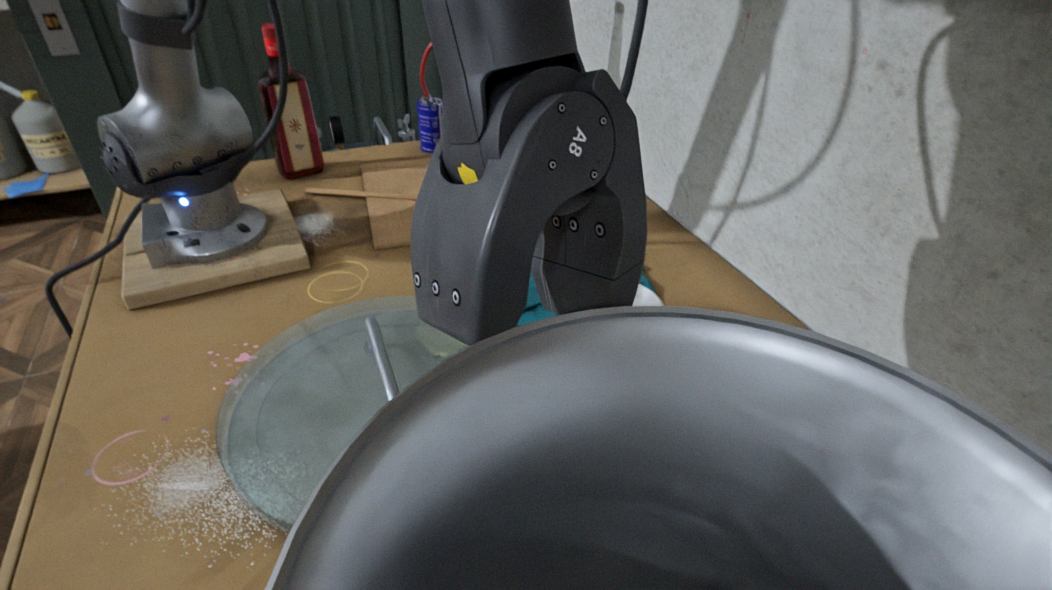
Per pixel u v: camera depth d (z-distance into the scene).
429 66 1.386
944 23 0.377
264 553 0.348
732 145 0.580
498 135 0.247
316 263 0.595
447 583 0.240
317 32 1.241
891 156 0.429
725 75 0.569
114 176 0.504
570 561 0.302
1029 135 0.347
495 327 0.259
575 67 0.281
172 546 0.350
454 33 0.245
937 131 0.395
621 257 0.285
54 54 1.049
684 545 0.289
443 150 0.290
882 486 0.208
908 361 0.451
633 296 0.303
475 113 0.254
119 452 0.403
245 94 1.246
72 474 0.388
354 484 0.161
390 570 0.188
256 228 0.592
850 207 0.470
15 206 2.411
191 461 0.399
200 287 0.544
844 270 0.488
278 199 0.666
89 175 1.176
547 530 0.278
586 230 0.304
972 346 0.403
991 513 0.177
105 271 0.574
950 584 0.195
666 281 0.584
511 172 0.240
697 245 0.641
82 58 1.073
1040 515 0.164
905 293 0.441
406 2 1.285
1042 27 0.330
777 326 0.212
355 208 0.689
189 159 0.524
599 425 0.241
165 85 0.481
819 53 0.467
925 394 0.191
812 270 0.519
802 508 0.239
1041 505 0.164
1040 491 0.166
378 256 0.608
